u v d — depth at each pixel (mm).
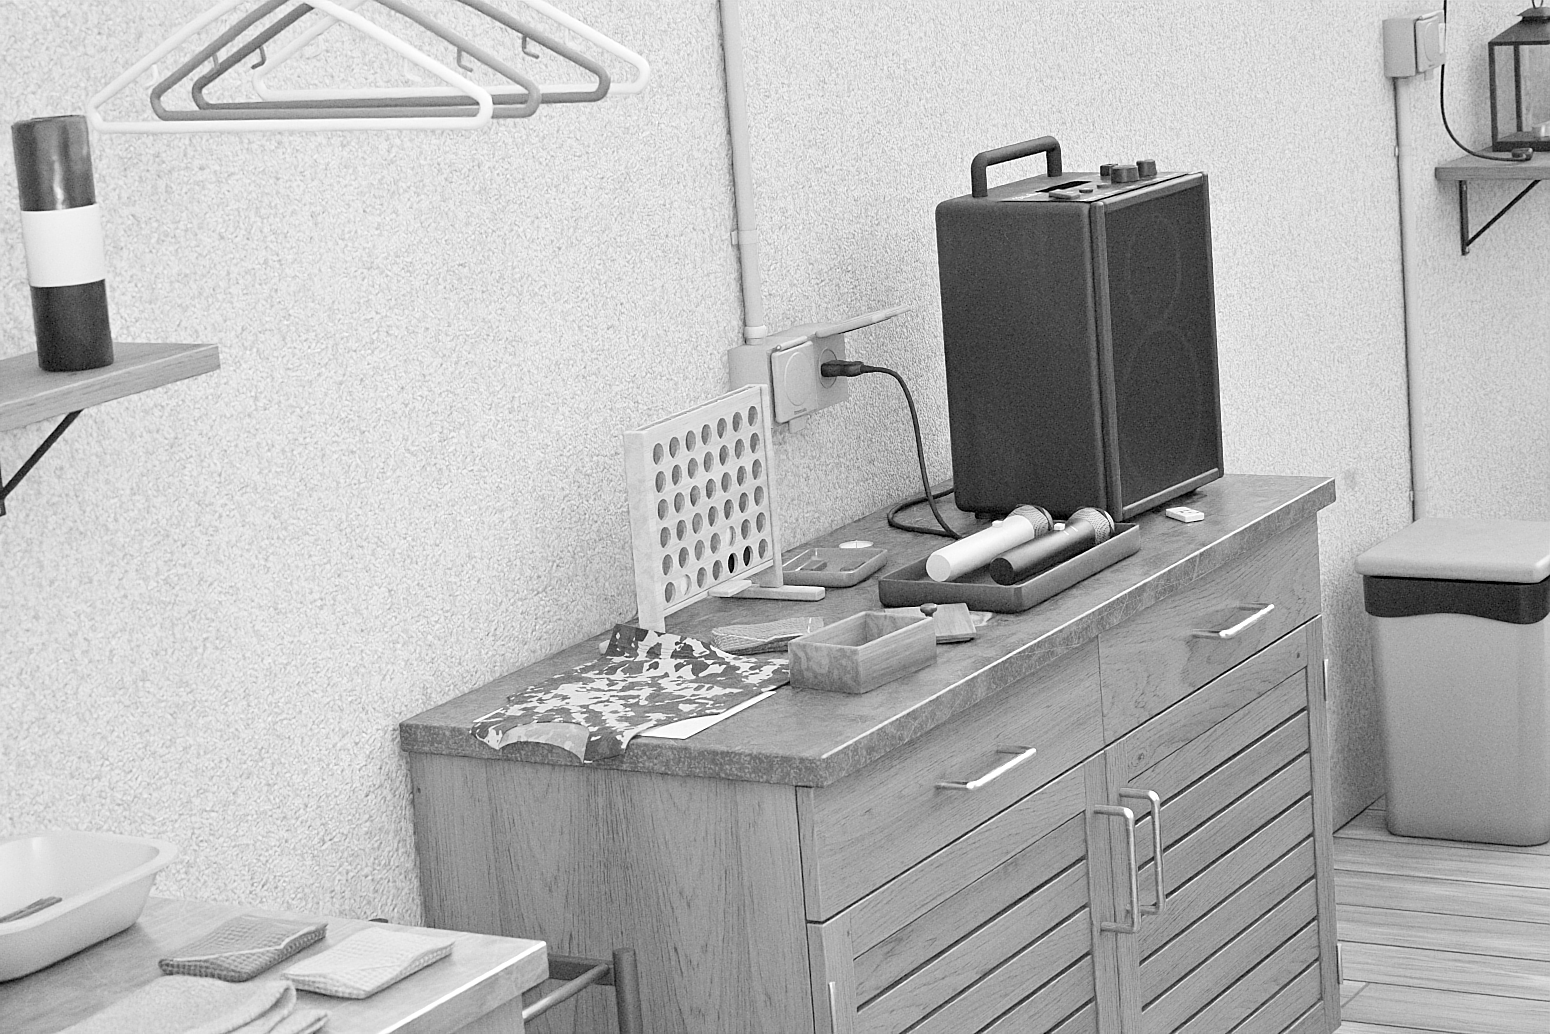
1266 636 4224
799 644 3547
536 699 3577
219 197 3298
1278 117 5358
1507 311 6235
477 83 3633
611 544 3872
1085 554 3902
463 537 3641
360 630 3502
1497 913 5216
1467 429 6089
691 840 3416
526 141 3709
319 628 3447
